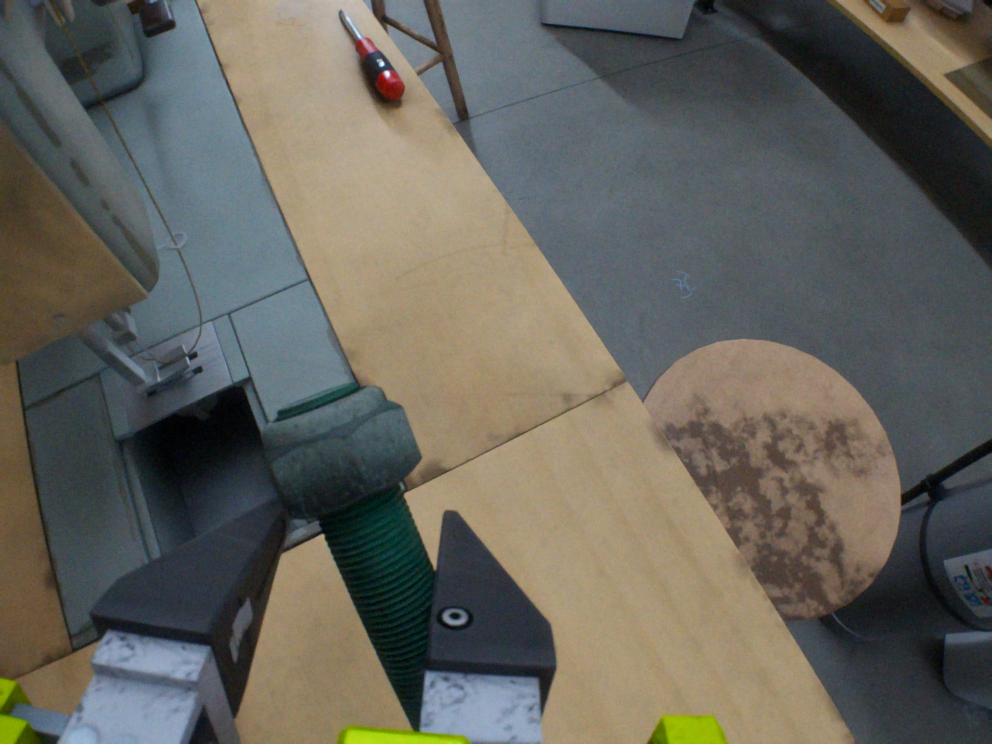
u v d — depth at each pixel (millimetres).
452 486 283
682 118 1488
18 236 155
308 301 322
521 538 274
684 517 281
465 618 119
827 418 592
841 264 1310
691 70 1582
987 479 647
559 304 329
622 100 1505
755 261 1296
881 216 1387
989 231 1400
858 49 1710
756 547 532
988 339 1247
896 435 1129
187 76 402
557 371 312
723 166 1420
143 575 116
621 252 1285
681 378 603
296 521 275
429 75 1512
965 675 868
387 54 418
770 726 241
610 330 1199
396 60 415
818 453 575
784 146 1469
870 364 1198
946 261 1340
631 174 1388
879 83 1637
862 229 1362
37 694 228
